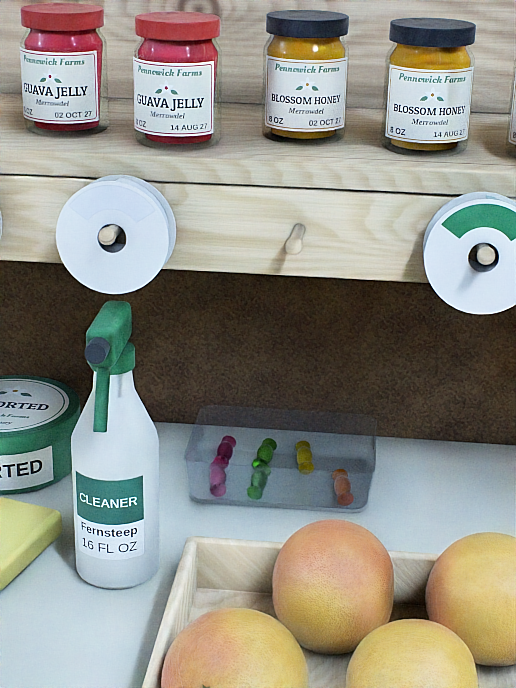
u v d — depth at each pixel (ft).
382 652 2.432
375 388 3.916
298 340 3.881
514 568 2.721
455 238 2.826
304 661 2.519
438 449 3.908
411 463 3.815
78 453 3.019
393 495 3.625
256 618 2.513
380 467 3.786
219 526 3.440
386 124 3.041
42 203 3.056
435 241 2.833
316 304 3.828
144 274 2.927
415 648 2.417
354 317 3.831
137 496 3.044
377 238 2.999
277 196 2.985
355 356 3.881
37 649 2.903
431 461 3.830
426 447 3.919
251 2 3.484
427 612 2.844
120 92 3.623
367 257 3.020
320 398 3.950
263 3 3.482
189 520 3.467
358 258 3.024
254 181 2.977
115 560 3.094
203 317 3.885
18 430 3.532
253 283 3.823
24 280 3.902
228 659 2.421
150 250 2.909
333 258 3.031
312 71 3.027
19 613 3.036
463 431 3.941
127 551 3.089
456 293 2.862
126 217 2.893
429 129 2.976
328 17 3.047
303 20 2.989
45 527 3.274
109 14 3.540
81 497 3.058
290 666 2.454
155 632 2.974
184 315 3.889
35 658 2.871
